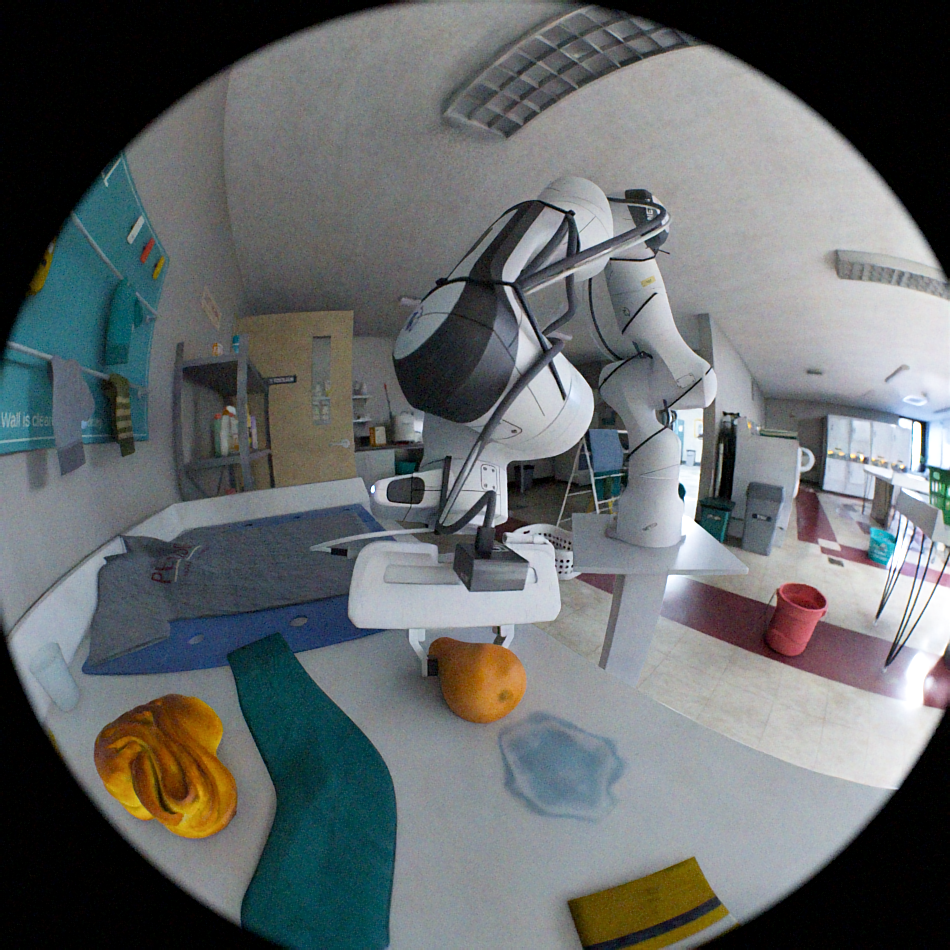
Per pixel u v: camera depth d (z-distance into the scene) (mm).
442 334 151
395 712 205
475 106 457
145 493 511
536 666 266
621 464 2568
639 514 557
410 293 2411
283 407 1813
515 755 167
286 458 1893
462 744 177
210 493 1149
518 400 191
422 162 810
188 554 414
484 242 185
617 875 57
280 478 1895
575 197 219
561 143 676
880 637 560
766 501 1966
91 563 194
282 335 1685
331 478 2084
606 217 233
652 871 52
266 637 261
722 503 2370
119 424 298
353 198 990
